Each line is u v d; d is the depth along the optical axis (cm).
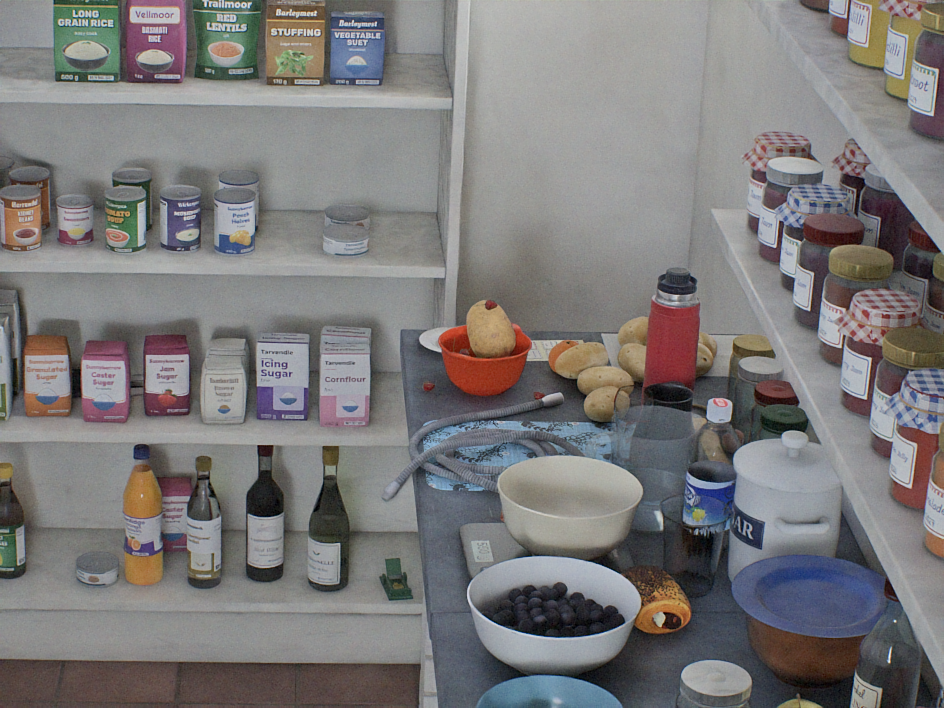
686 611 276.8
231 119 423.6
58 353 413.8
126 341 439.8
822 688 266.1
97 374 412.7
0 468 425.1
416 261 406.5
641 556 297.0
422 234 420.5
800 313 245.3
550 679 255.0
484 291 440.4
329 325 441.1
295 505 455.9
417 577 441.0
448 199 400.8
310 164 428.1
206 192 428.9
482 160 429.9
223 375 414.2
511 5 418.4
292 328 440.9
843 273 231.4
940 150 200.1
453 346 344.6
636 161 431.9
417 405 340.8
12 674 425.8
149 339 417.3
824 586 270.8
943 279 232.1
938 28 199.6
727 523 294.4
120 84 392.7
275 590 433.5
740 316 387.9
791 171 259.9
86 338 439.0
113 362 412.1
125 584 432.9
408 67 410.5
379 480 454.9
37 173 412.2
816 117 332.0
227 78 397.5
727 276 400.1
